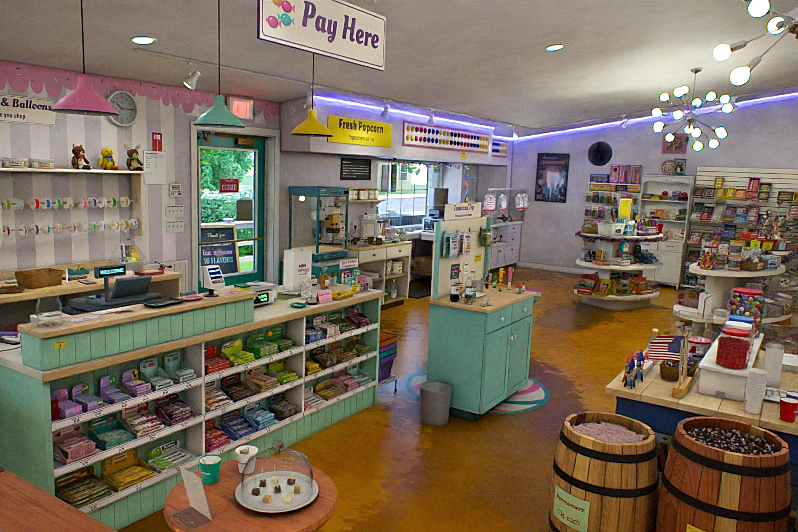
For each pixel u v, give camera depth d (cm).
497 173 1277.4
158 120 596.0
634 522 283.4
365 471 397.2
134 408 337.4
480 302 470.9
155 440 353.0
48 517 104.2
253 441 398.4
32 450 292.1
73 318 300.0
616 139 1164.8
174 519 163.2
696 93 926.3
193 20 431.6
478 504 363.2
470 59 606.8
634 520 283.4
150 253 606.2
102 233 562.8
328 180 811.7
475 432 463.5
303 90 673.6
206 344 375.1
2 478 116.1
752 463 250.7
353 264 492.1
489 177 1287.8
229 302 364.4
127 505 326.8
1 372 299.9
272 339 420.6
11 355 299.9
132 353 313.0
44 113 508.3
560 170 1226.2
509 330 500.5
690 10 513.4
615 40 585.7
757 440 274.9
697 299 633.1
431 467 406.1
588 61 660.1
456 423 478.6
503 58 614.6
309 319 450.8
